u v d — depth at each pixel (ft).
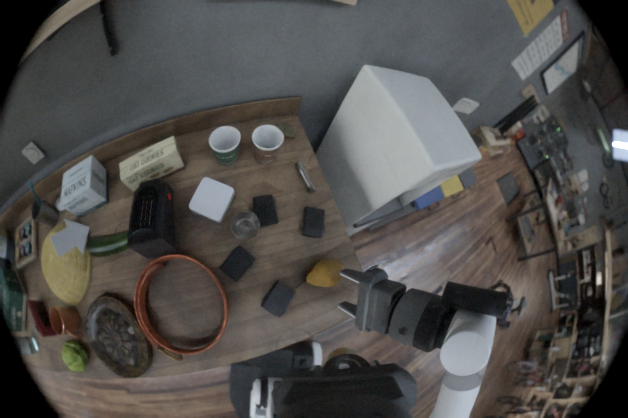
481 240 6.639
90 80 0.579
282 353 3.153
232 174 1.630
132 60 0.718
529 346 6.028
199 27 0.804
